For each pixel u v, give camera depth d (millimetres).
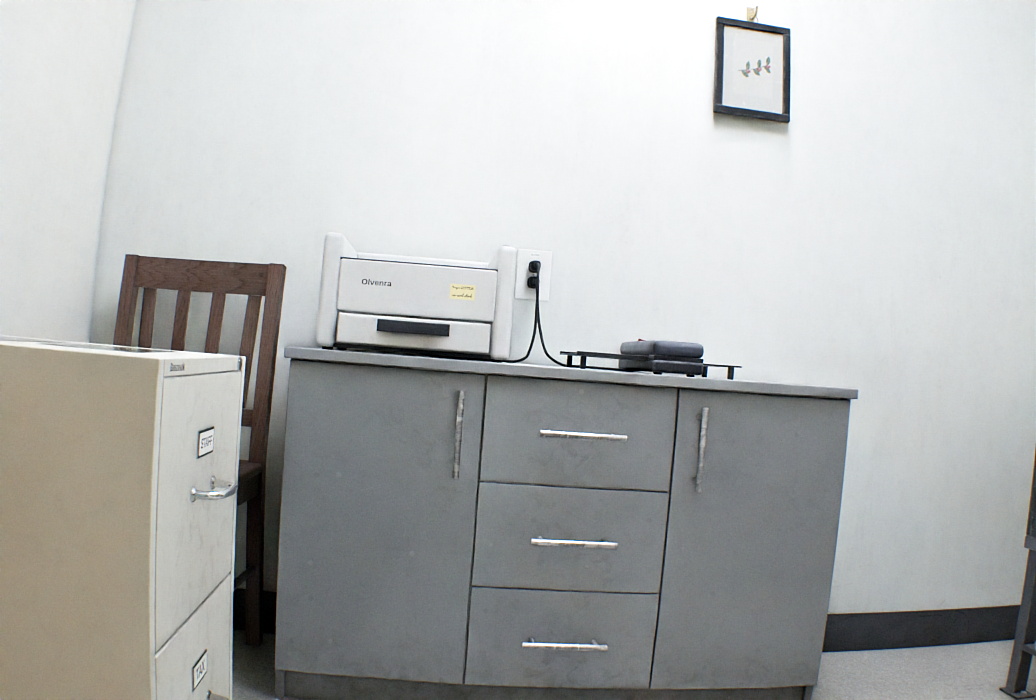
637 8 2213
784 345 2225
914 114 2276
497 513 1712
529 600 1714
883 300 2253
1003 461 2278
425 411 1705
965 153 2289
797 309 2230
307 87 2134
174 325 2021
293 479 1679
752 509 1757
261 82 2124
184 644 1074
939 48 2291
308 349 1676
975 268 2282
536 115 2182
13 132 1533
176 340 2016
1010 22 2319
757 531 1757
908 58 2280
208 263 2038
